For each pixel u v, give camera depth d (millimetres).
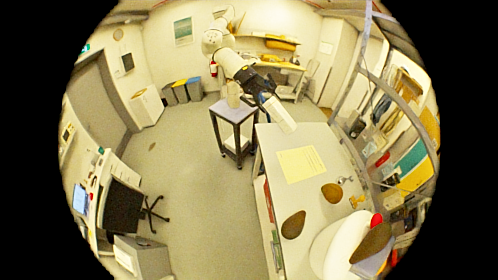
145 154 1363
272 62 1783
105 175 419
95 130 523
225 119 810
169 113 2075
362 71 267
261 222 808
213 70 2036
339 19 699
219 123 1878
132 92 1246
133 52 845
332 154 462
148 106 1517
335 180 361
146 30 762
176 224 840
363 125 380
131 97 1209
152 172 1193
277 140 502
